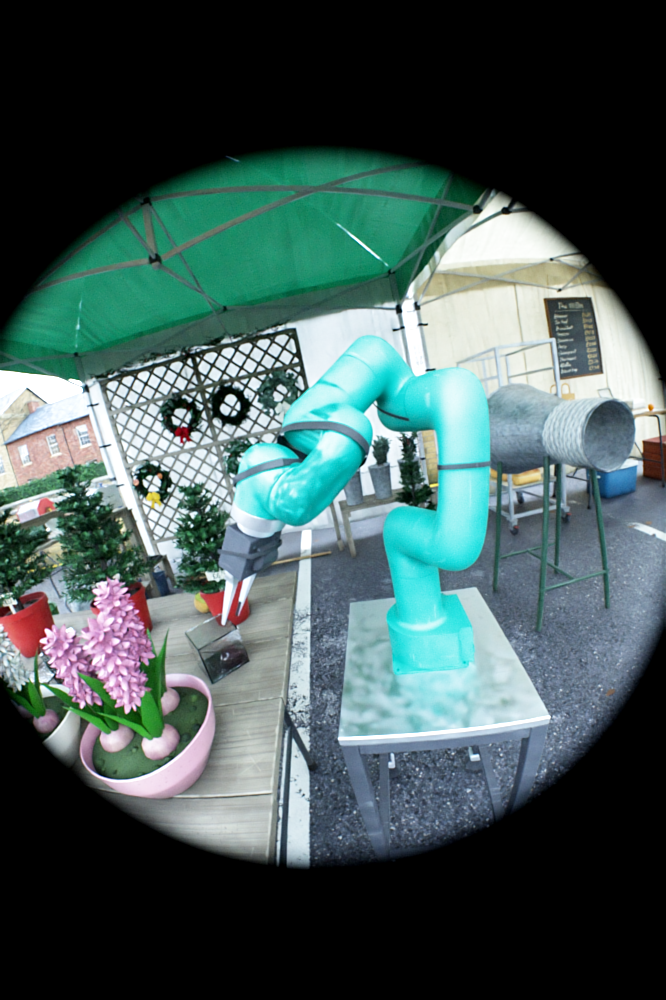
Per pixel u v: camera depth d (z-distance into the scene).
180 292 2.300
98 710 0.332
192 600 0.856
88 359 2.666
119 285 2.090
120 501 2.560
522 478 2.401
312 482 0.354
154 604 0.878
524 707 0.411
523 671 0.472
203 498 0.665
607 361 2.763
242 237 1.965
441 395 0.374
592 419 1.192
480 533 0.403
